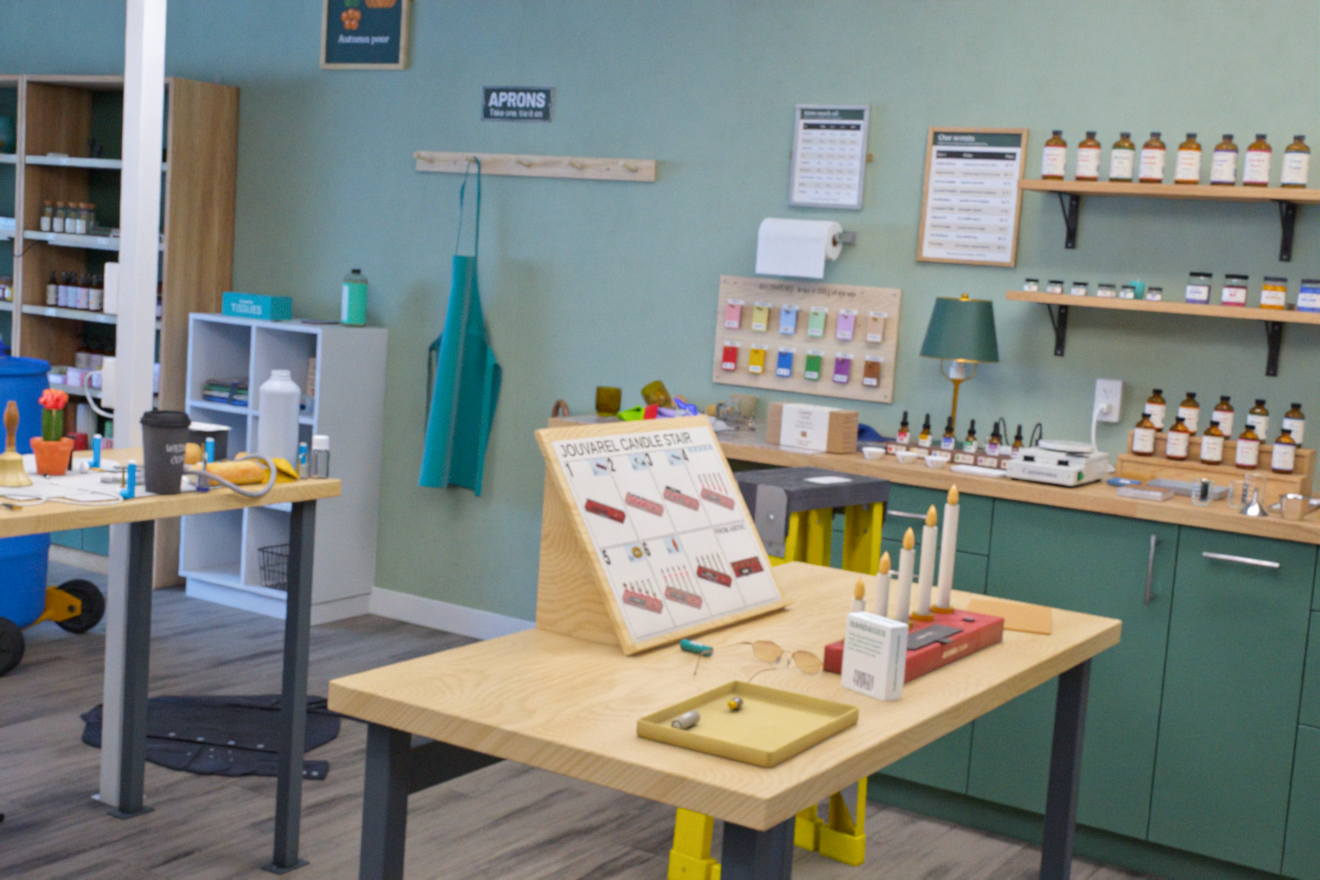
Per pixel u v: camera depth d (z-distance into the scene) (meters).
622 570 2.258
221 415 6.197
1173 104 4.443
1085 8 4.555
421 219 5.861
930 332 4.605
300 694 3.580
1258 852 3.775
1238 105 4.355
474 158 5.696
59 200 6.658
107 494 3.144
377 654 5.502
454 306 5.591
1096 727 3.959
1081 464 4.044
